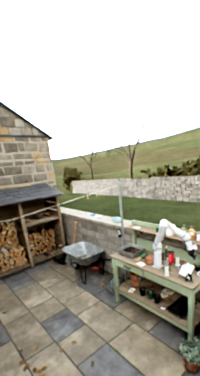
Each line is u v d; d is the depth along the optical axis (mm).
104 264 4698
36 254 5631
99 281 4345
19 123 5140
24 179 5419
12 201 4511
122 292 3484
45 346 2927
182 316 2774
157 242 2714
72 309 3597
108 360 2637
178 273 2716
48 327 3257
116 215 9515
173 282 2574
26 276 4840
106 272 4669
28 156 5396
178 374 2406
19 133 5174
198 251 2894
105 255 4574
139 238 3609
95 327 3163
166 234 2994
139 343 2828
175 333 2936
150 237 3473
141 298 3247
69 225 5433
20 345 2990
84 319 3343
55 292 4120
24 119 5142
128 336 2951
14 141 5140
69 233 5541
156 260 2869
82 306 3646
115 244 4215
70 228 5436
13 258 4978
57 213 5439
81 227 5019
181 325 2717
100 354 2725
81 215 4948
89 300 3783
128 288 3524
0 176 5067
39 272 4960
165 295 3247
